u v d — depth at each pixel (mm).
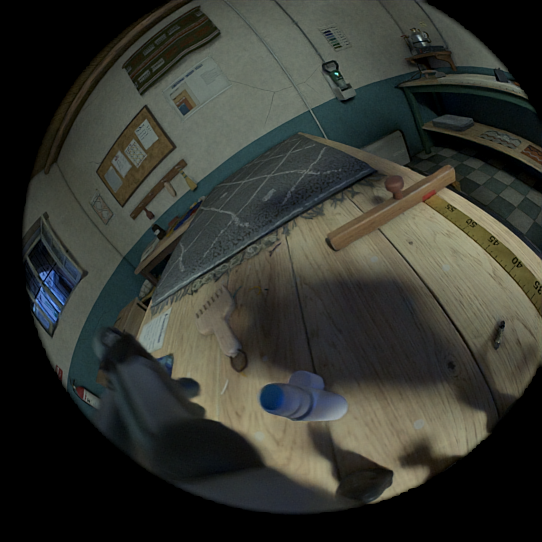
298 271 354
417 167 1742
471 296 162
